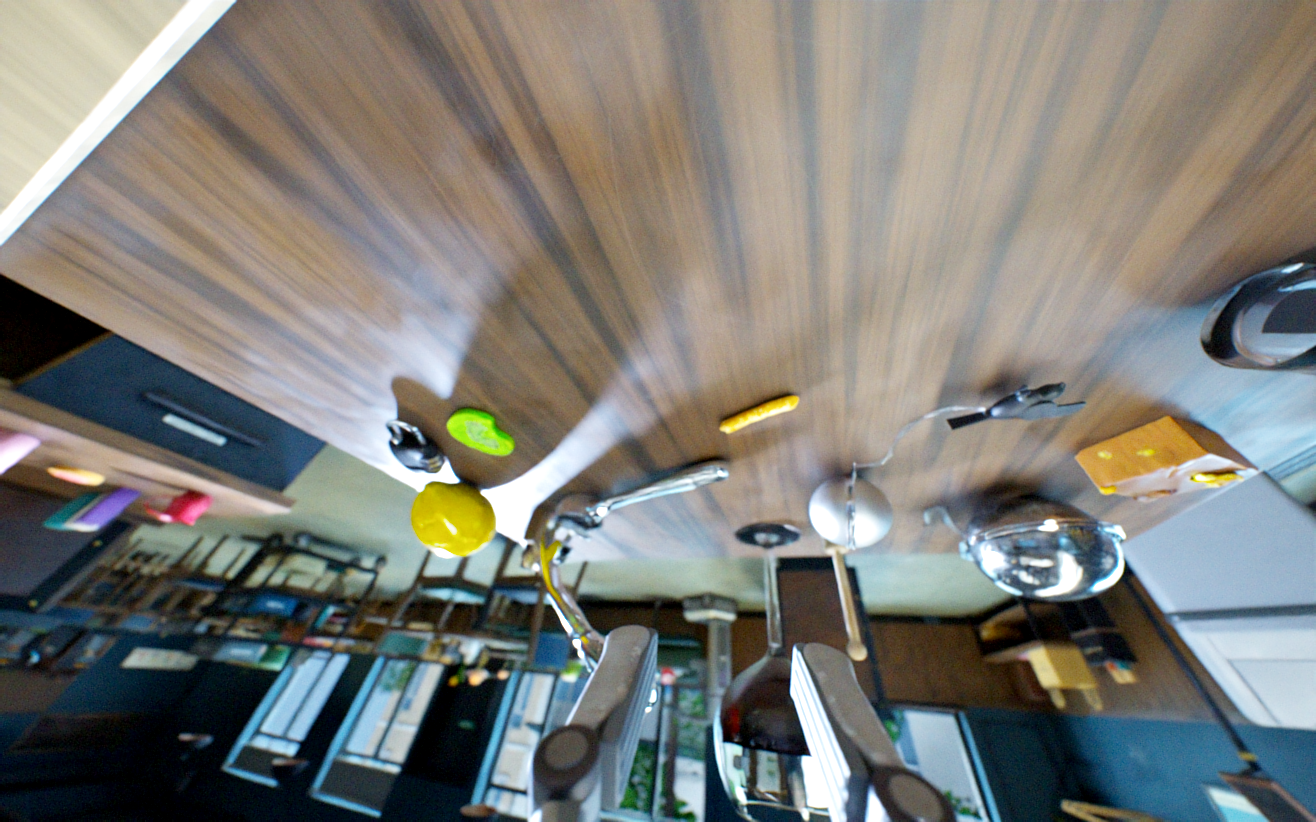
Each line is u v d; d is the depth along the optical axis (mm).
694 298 146
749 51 88
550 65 93
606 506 295
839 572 291
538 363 184
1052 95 91
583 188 116
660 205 119
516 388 201
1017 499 249
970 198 110
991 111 94
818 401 190
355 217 130
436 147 110
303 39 93
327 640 4891
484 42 91
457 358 185
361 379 206
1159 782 2136
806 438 218
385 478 2042
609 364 180
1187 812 1989
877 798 56
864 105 95
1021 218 113
